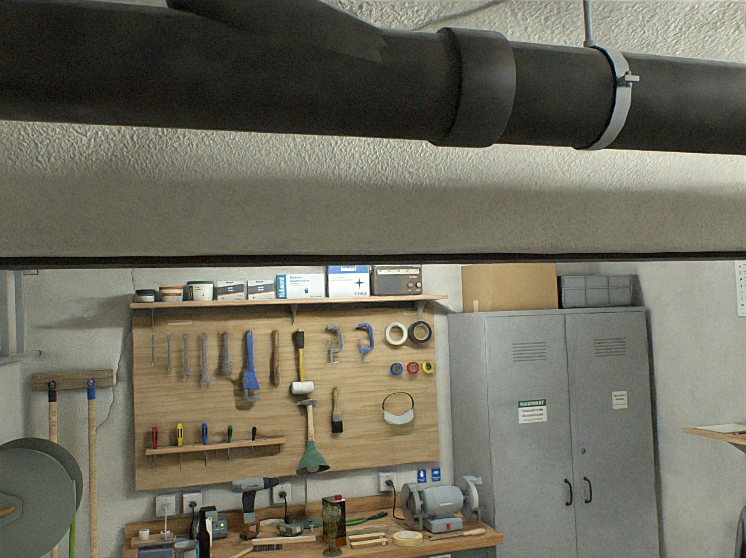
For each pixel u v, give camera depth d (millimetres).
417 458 3545
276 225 1120
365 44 657
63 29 578
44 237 1027
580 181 1234
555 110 722
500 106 696
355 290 3376
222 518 3162
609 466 3385
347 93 655
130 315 3220
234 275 3372
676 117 766
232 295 3208
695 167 1272
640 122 758
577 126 742
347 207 1148
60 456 2189
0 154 951
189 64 608
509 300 3343
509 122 718
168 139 983
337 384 3447
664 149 812
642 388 3467
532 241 1258
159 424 3192
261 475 3312
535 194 1228
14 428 2920
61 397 3118
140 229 1060
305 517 3312
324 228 1148
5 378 2764
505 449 3229
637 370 3465
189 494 3205
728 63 805
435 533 3065
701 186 1312
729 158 1268
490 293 3312
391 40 671
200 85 616
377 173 1122
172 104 621
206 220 1089
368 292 3389
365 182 1130
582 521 3323
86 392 3146
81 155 979
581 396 3363
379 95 664
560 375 3337
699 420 3228
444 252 1246
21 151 955
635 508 3413
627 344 3457
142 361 3187
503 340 3260
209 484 3277
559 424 3319
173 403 3215
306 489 3323
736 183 1325
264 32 630
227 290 3205
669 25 910
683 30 927
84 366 3150
